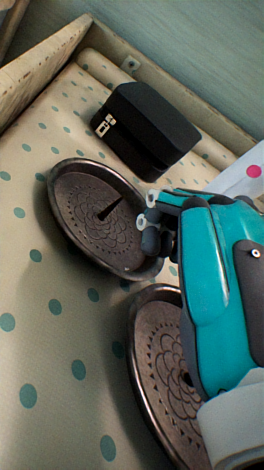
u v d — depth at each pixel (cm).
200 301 10.2
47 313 17.2
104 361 17.2
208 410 9.0
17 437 13.0
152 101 34.1
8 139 25.6
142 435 15.8
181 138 31.5
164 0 45.1
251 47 45.1
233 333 9.5
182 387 18.2
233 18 44.0
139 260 23.5
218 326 9.7
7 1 43.2
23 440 13.1
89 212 24.0
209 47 46.6
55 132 30.1
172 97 49.3
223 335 9.6
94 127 34.3
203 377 9.6
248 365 9.0
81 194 25.0
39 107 31.6
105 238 23.1
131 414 16.1
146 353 18.4
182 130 33.1
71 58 50.7
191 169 42.2
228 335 9.5
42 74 30.2
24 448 12.9
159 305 21.5
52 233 21.3
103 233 23.3
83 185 25.9
